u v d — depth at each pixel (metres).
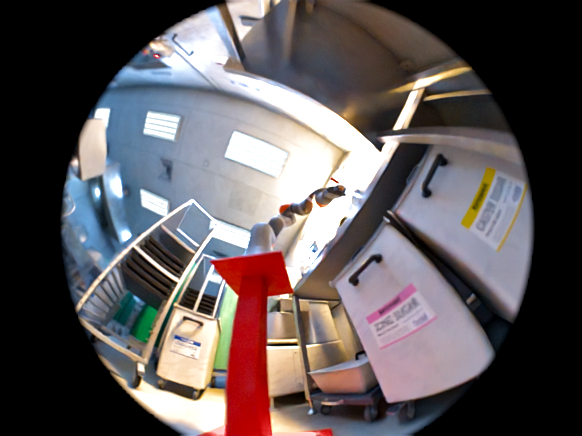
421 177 0.301
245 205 2.652
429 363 0.101
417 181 0.315
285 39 0.158
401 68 0.198
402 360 0.165
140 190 1.816
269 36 0.141
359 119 0.377
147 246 0.583
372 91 0.300
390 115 0.358
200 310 1.077
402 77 0.229
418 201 0.304
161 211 2.213
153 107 0.944
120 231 1.428
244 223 2.886
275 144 2.089
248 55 0.187
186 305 1.013
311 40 0.165
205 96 1.275
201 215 2.593
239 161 2.085
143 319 0.589
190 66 0.467
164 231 0.796
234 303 1.381
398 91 0.281
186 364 0.341
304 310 1.063
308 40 0.165
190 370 0.324
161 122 1.193
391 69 0.215
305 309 1.077
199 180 2.170
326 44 0.176
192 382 0.265
